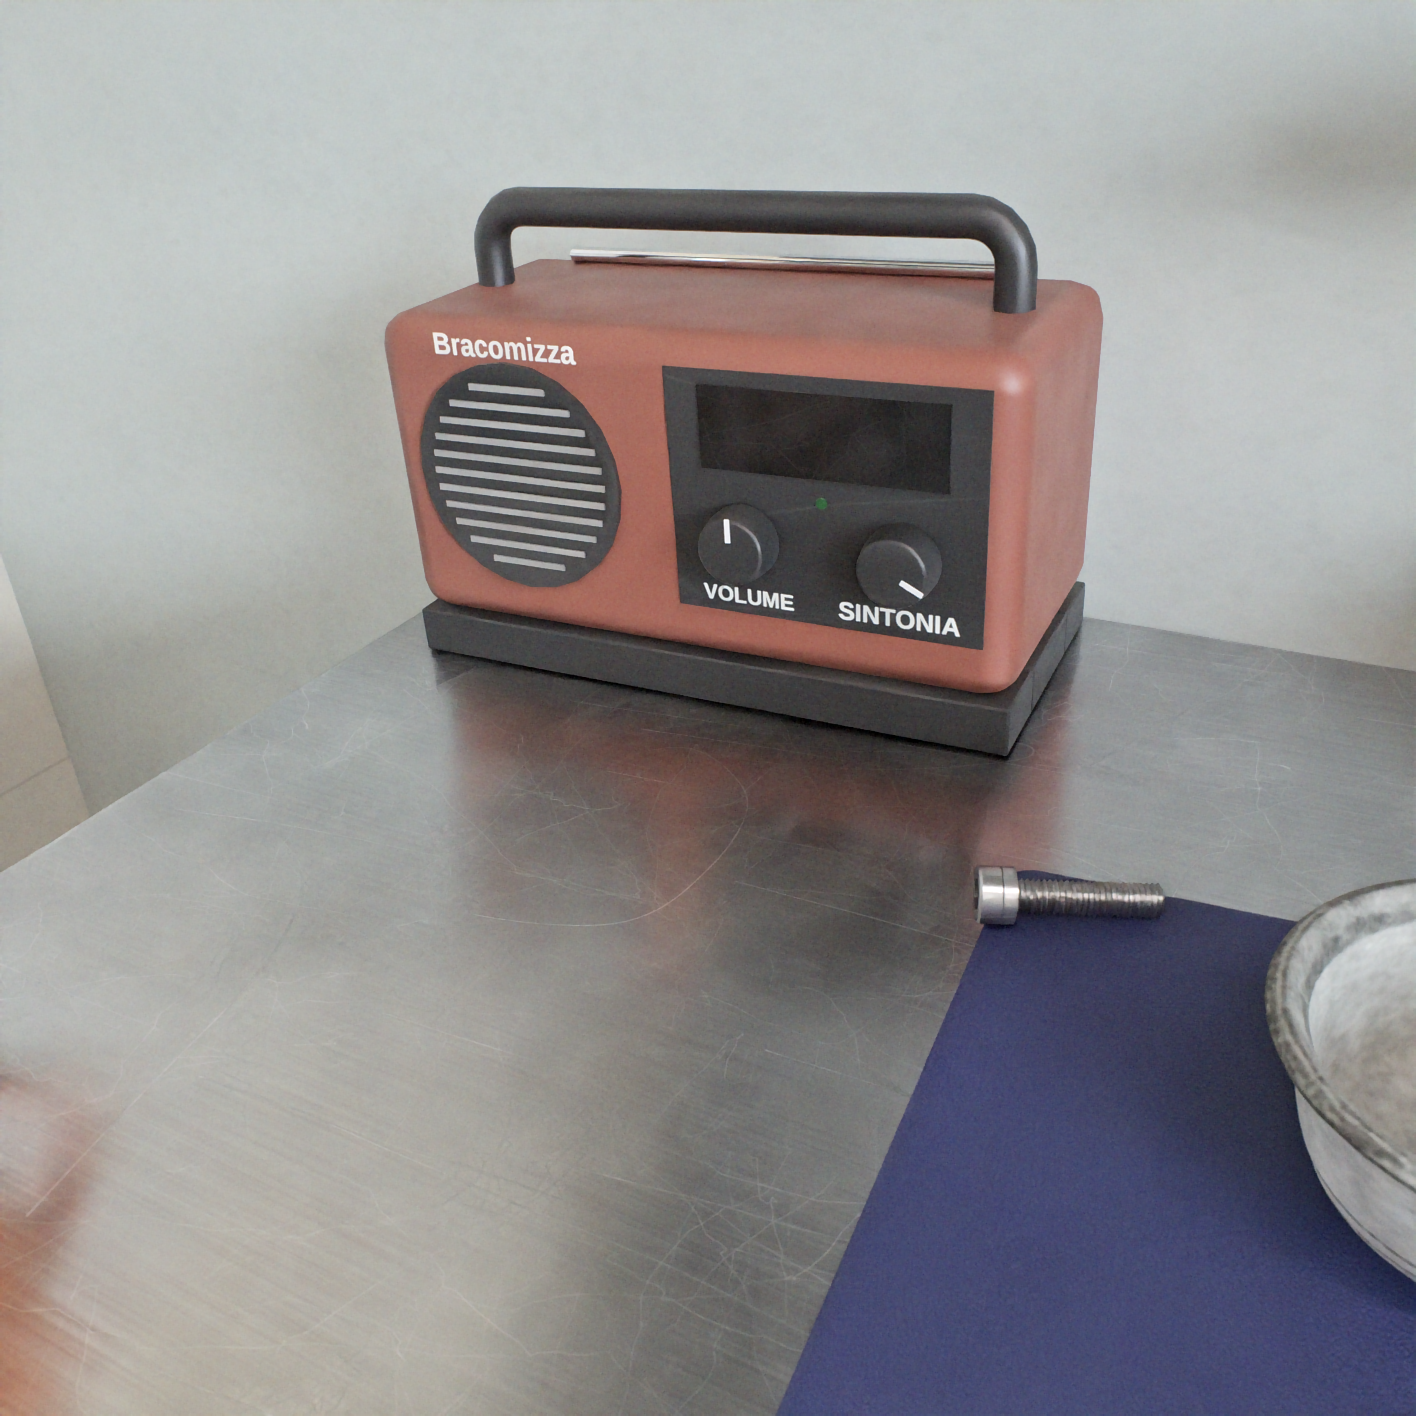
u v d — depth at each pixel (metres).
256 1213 0.308
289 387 0.716
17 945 0.400
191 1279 0.293
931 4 0.475
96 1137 0.331
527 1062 0.345
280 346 0.706
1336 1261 0.277
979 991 0.354
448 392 0.484
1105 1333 0.266
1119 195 0.473
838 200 0.443
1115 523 0.528
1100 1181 0.298
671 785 0.454
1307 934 0.287
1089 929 0.373
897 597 0.428
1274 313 0.466
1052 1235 0.287
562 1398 0.264
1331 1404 0.251
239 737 0.500
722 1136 0.320
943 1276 0.280
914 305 0.450
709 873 0.410
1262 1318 0.267
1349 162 0.435
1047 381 0.411
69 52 0.684
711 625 0.483
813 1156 0.313
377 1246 0.298
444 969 0.378
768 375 0.427
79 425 0.819
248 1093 0.341
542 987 0.369
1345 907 0.294
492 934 0.391
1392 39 0.415
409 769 0.473
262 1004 0.370
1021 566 0.428
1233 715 0.472
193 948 0.393
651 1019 0.356
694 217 0.466
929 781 0.447
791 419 0.429
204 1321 0.284
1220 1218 0.288
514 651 0.532
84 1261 0.299
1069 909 0.370
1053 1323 0.269
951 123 0.490
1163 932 0.370
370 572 0.751
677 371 0.441
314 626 0.797
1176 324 0.483
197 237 0.699
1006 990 0.353
